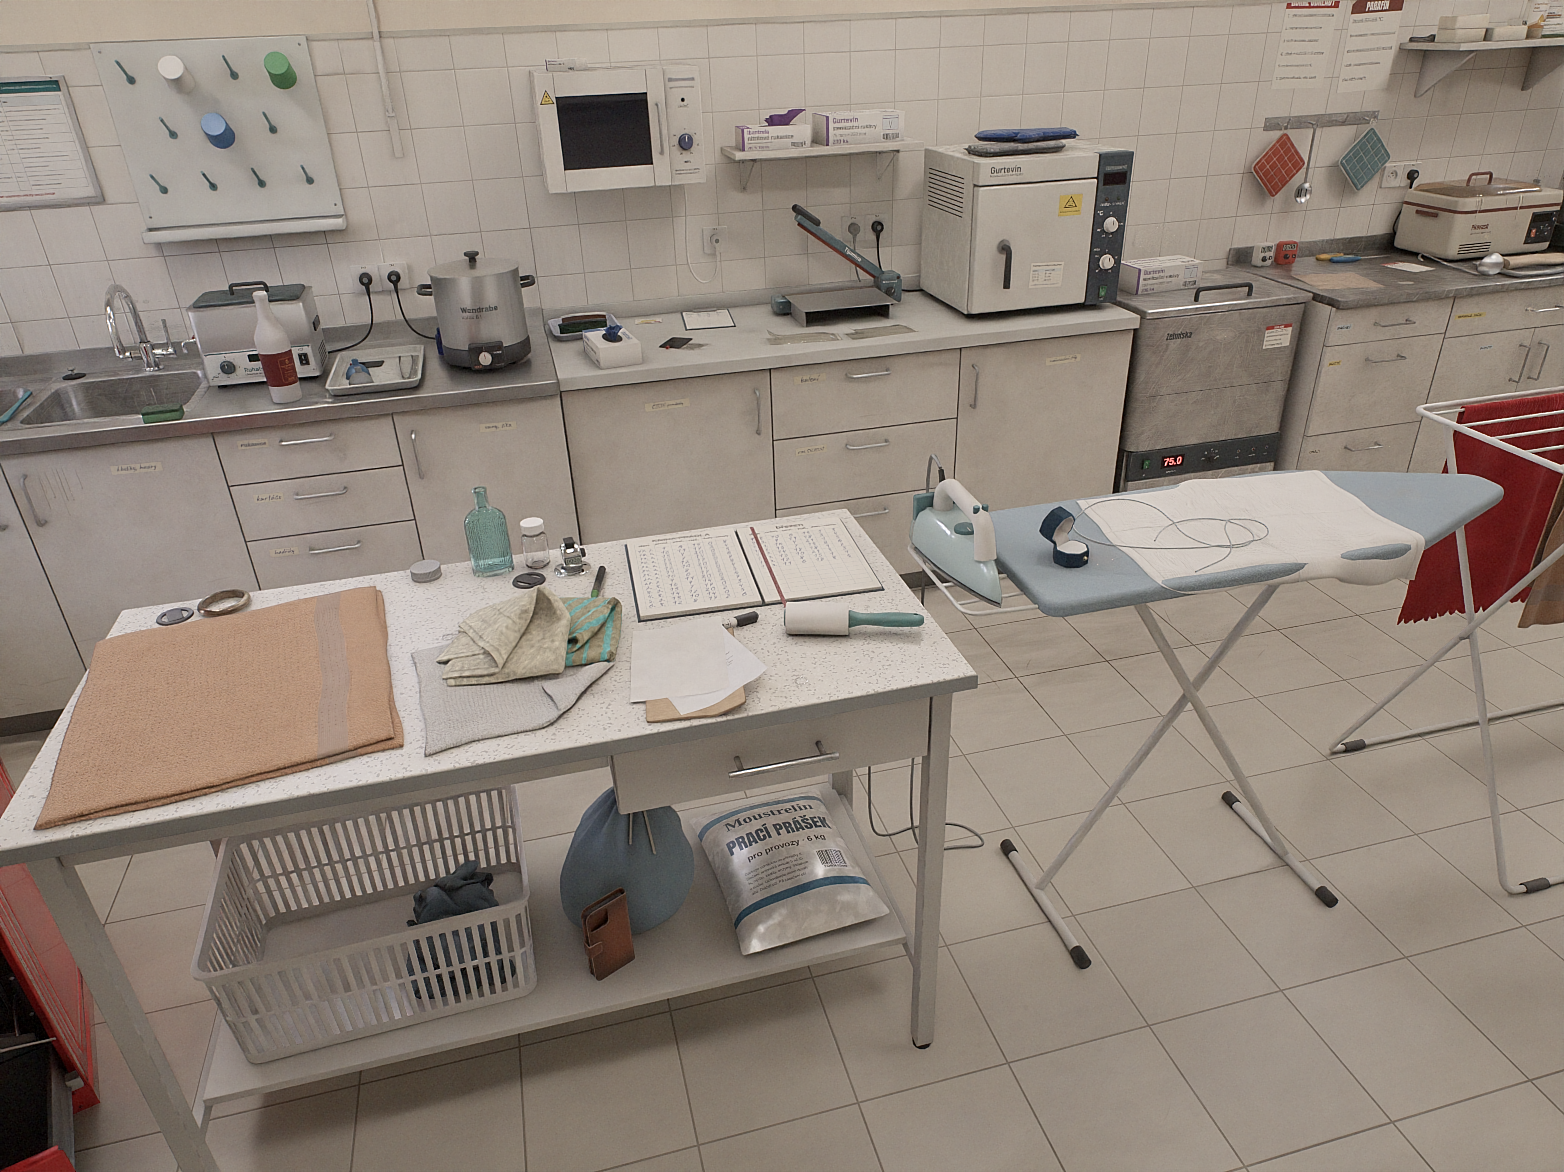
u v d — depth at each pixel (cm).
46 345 309.0
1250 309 345.6
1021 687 309.8
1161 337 341.7
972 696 306.5
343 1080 201.2
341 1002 190.1
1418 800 261.0
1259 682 308.1
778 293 356.2
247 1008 172.3
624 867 193.3
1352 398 366.6
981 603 354.1
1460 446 234.8
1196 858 245.9
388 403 279.5
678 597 180.1
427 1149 188.3
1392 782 267.3
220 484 280.6
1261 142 377.8
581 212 329.9
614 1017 211.9
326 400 279.3
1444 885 236.0
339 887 207.8
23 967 178.9
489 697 156.5
